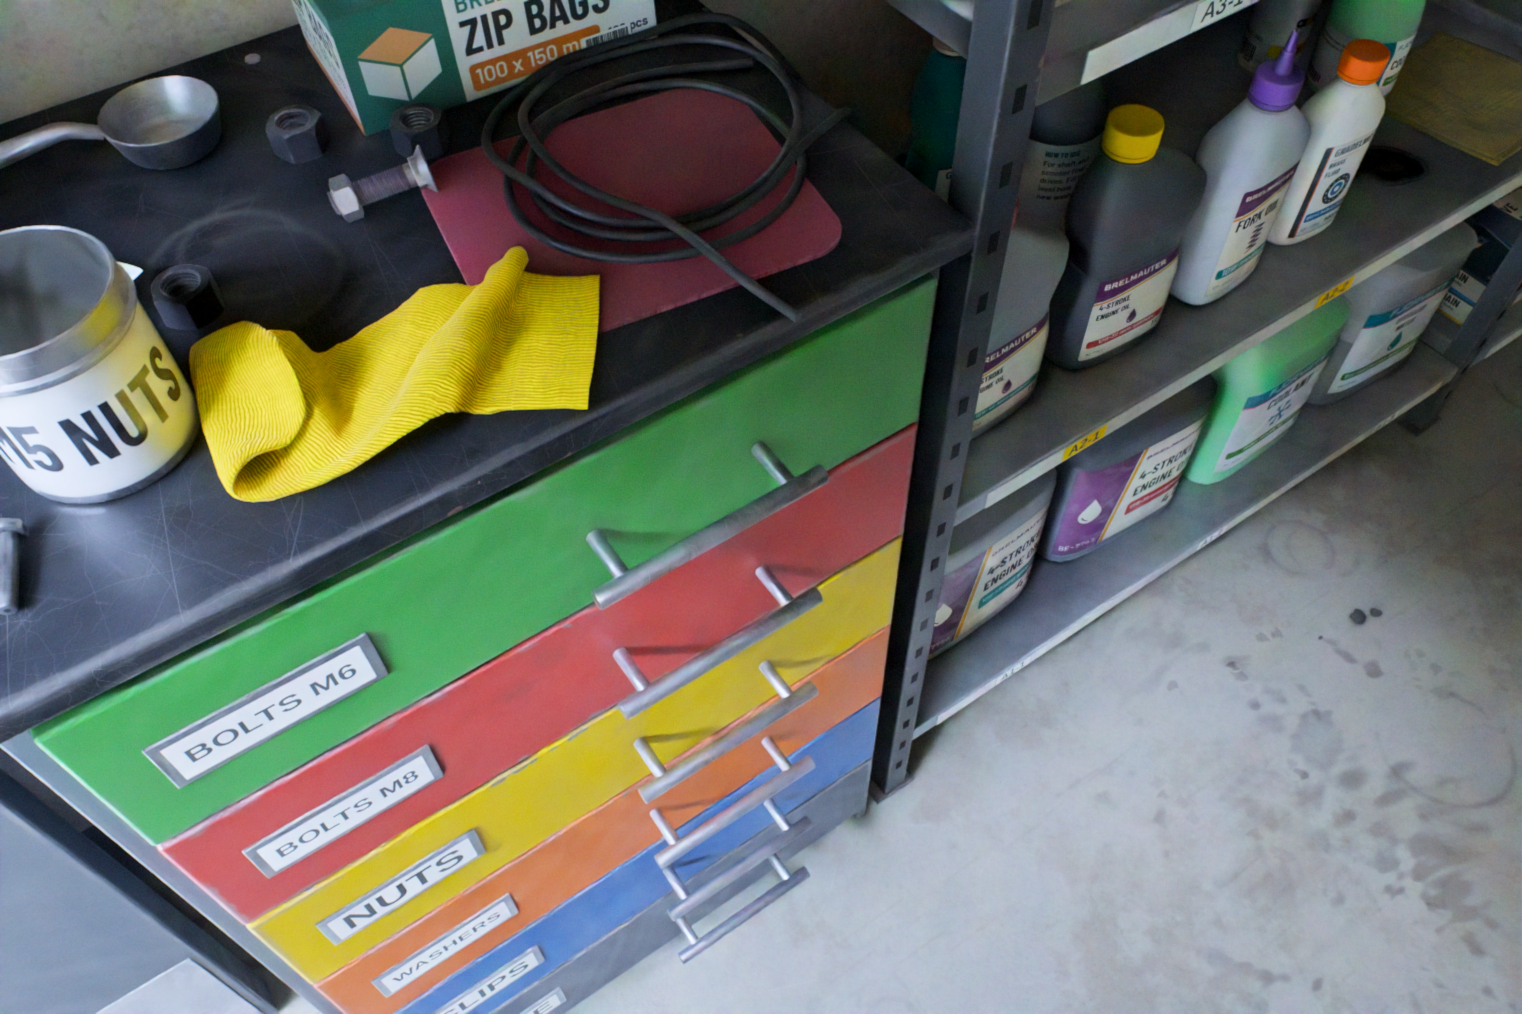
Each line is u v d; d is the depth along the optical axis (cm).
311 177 69.8
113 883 93.8
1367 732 141.8
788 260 64.4
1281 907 129.6
